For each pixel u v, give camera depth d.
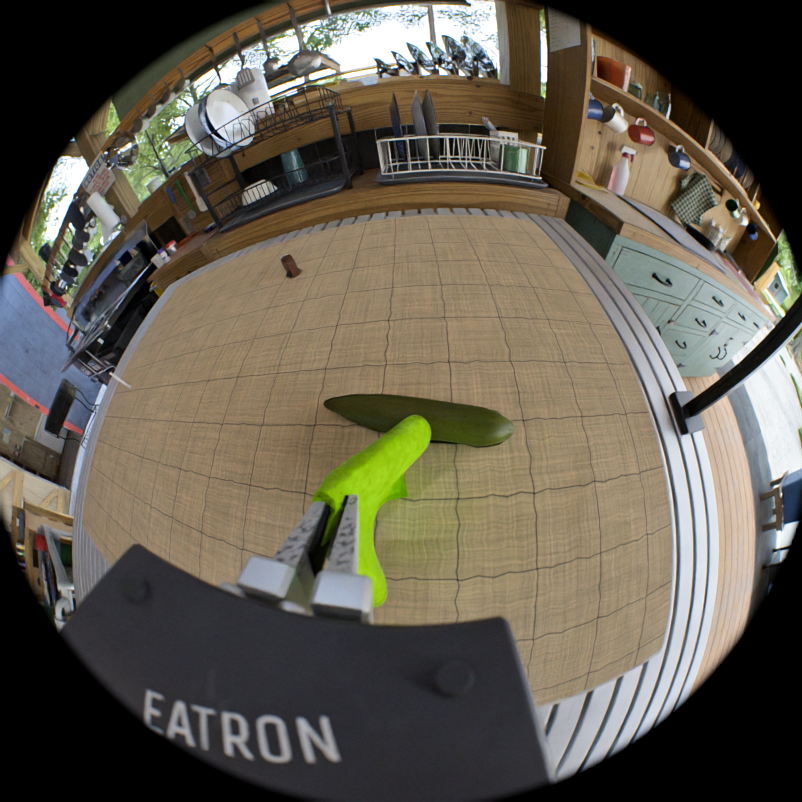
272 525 0.187
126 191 0.432
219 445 0.233
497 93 0.361
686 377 0.991
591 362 0.229
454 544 0.167
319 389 0.252
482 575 0.151
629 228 0.338
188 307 0.425
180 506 0.198
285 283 0.373
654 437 0.173
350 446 0.218
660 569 0.105
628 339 0.240
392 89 0.393
